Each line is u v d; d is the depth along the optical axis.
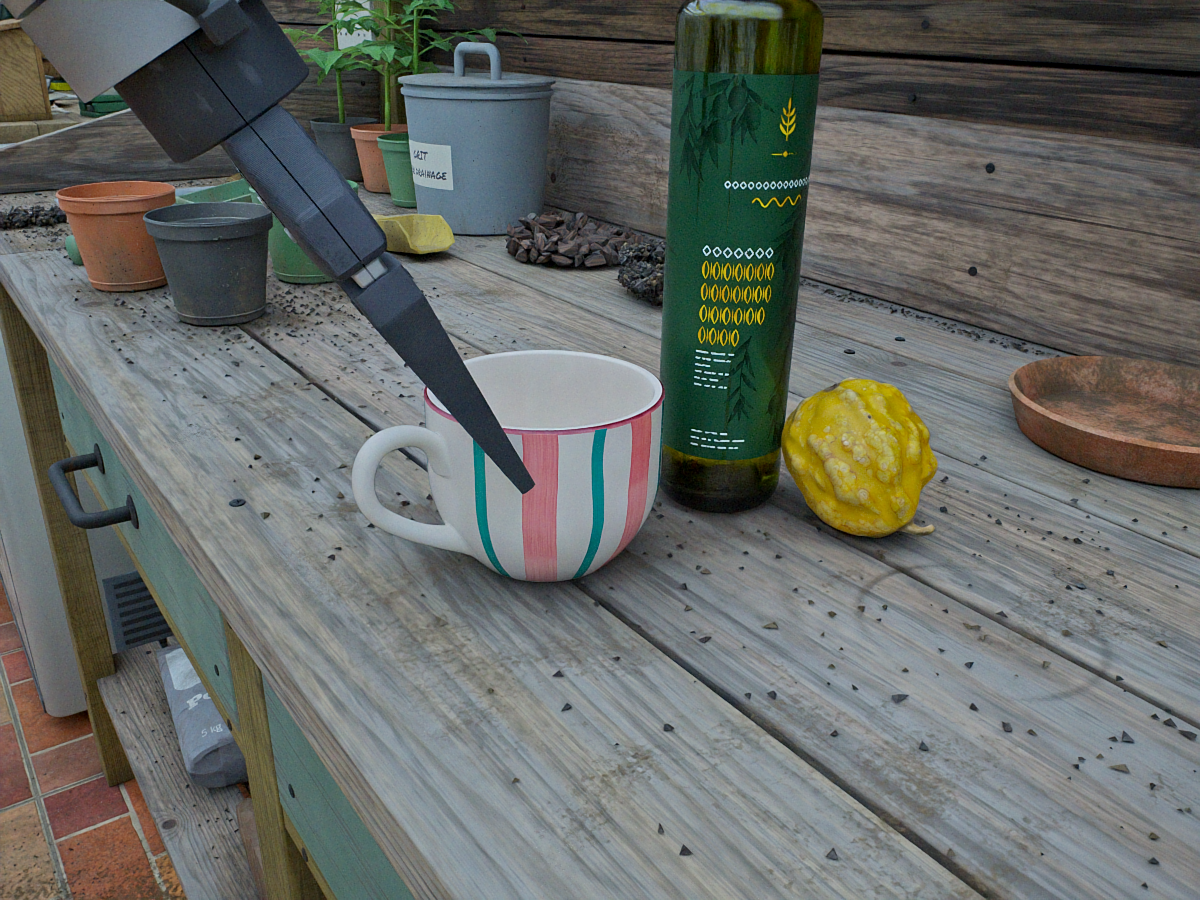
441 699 0.348
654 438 0.405
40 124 2.179
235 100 0.309
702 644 0.382
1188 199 0.637
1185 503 0.505
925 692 0.358
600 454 0.382
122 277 0.821
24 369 1.285
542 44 1.234
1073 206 0.700
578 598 0.410
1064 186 0.702
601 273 0.926
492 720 0.338
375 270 0.305
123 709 1.422
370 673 0.361
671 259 0.445
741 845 0.289
